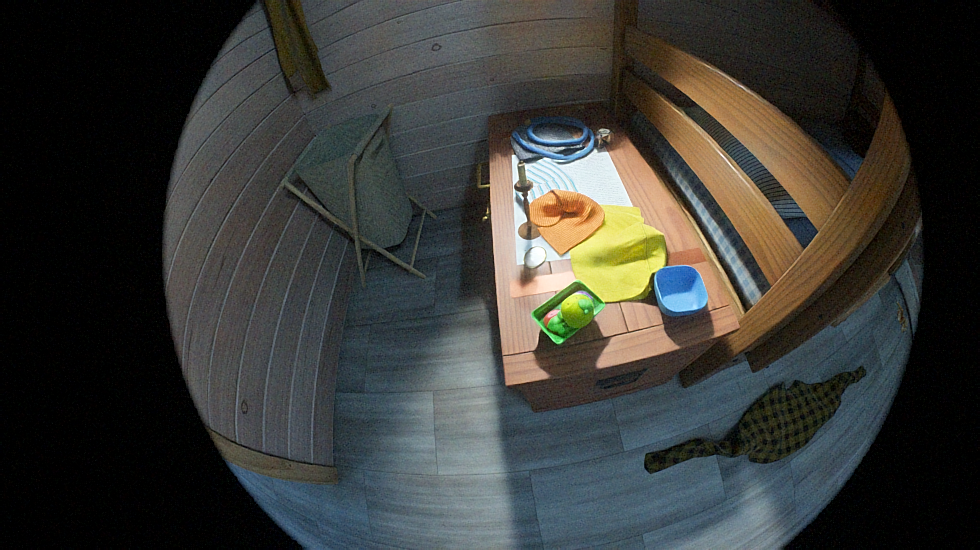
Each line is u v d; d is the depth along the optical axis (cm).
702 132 61.9
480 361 98.3
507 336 52.0
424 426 83.6
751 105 41.9
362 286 121.1
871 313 85.4
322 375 84.8
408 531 58.6
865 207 21.4
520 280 59.3
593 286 57.0
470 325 107.3
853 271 29.9
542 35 88.9
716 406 80.4
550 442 79.9
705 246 81.0
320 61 74.4
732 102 47.0
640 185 75.4
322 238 102.2
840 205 26.2
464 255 128.5
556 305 52.2
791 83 105.6
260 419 46.7
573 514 64.4
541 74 101.6
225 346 42.5
